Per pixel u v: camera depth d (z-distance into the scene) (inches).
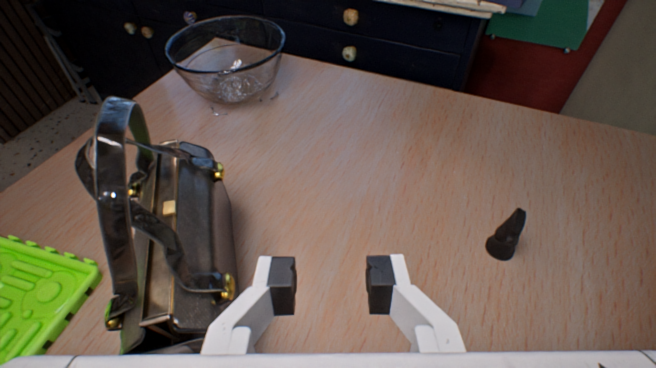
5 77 70.96
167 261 11.68
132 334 11.57
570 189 22.33
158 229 11.79
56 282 18.15
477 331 16.60
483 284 18.17
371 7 36.56
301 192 22.69
